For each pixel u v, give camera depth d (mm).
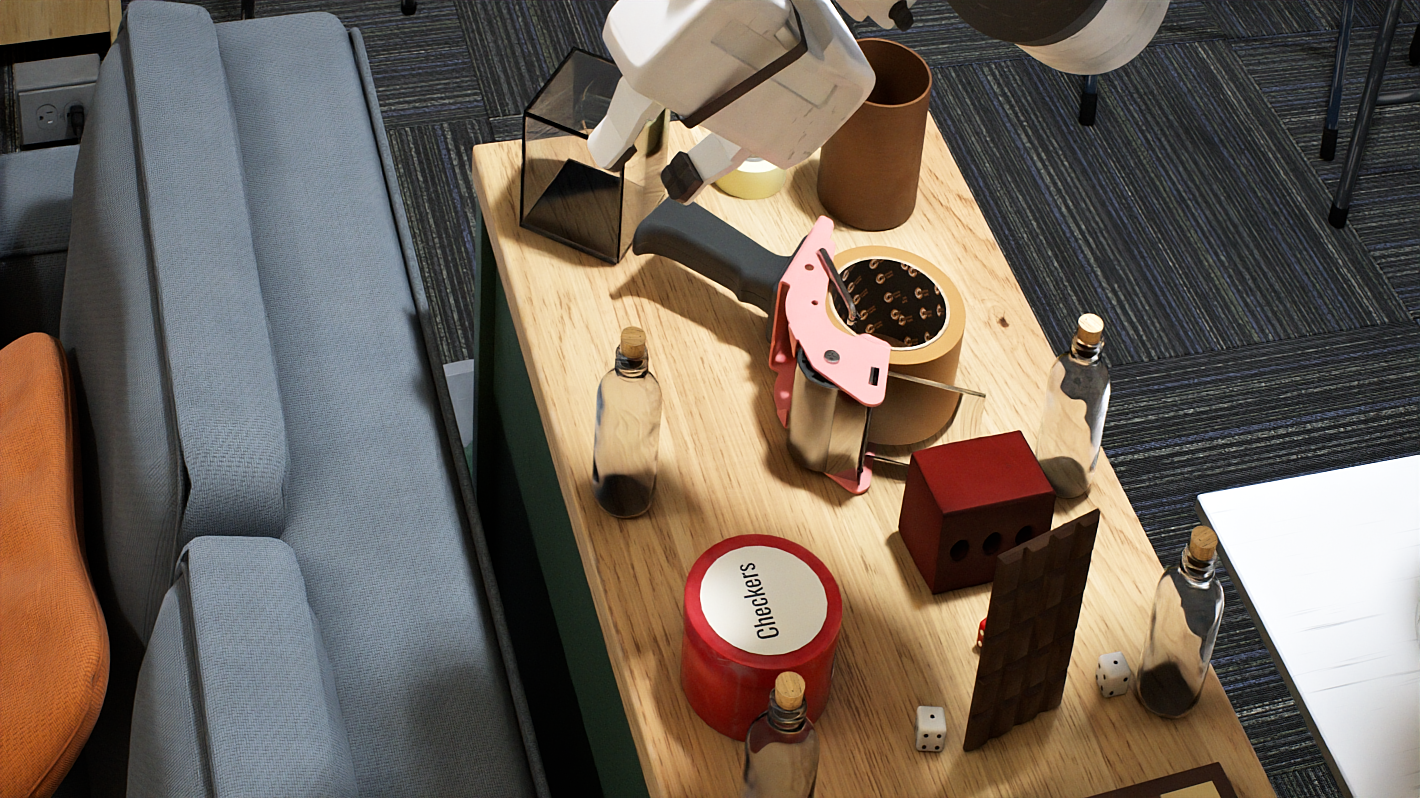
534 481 1558
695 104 1159
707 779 1226
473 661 1438
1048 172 3265
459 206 3087
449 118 3222
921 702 1278
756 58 1170
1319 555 1527
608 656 1378
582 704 1471
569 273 1507
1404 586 1513
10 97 3170
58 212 2006
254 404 1519
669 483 1380
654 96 1129
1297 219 3248
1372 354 3052
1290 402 2967
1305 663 1456
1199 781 1238
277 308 1650
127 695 1586
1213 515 1544
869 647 1303
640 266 1519
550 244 1526
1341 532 1544
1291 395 2977
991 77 3418
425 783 1366
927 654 1303
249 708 1331
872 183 1546
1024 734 1268
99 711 1499
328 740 1338
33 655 1512
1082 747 1265
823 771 1237
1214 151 3343
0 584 1567
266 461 1495
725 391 1441
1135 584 1357
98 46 3272
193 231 1629
